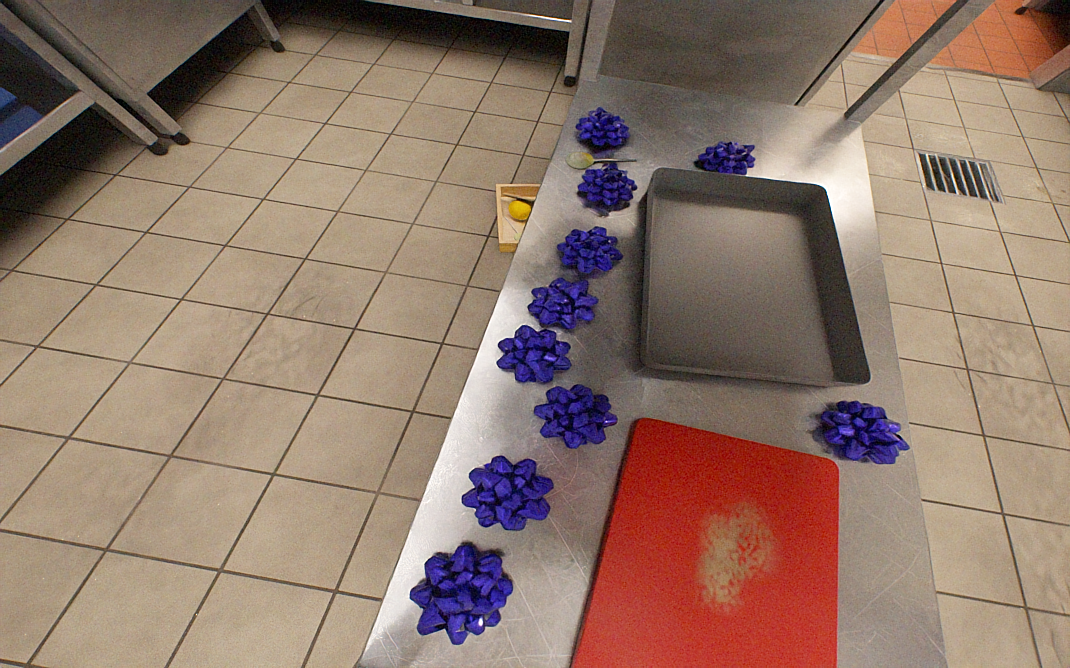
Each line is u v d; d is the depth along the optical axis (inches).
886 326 23.88
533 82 48.26
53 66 29.81
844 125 32.54
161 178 38.01
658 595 16.49
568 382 21.08
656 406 20.77
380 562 24.99
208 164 39.17
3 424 27.33
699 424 20.47
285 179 38.88
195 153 39.73
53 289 32.12
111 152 39.13
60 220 35.17
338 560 24.91
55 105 30.88
